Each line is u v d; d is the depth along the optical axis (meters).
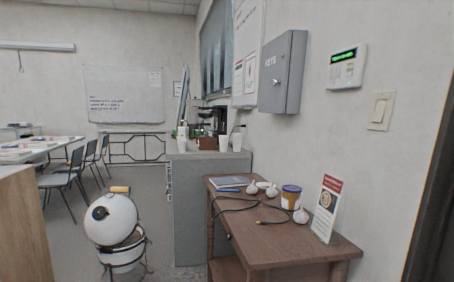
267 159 1.457
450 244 0.563
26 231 1.207
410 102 0.591
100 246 1.388
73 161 2.370
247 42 1.711
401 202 0.623
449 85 0.504
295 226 0.847
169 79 4.718
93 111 4.598
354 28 0.758
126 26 4.359
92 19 4.236
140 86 4.641
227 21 2.176
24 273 1.180
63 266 1.794
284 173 1.248
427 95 0.552
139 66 4.547
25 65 4.223
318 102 0.950
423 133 0.564
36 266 1.287
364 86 0.727
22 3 4.000
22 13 4.033
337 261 0.723
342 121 0.823
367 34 0.711
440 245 0.584
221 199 1.089
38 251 1.311
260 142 1.559
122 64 4.500
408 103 0.596
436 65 0.532
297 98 1.068
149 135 4.851
